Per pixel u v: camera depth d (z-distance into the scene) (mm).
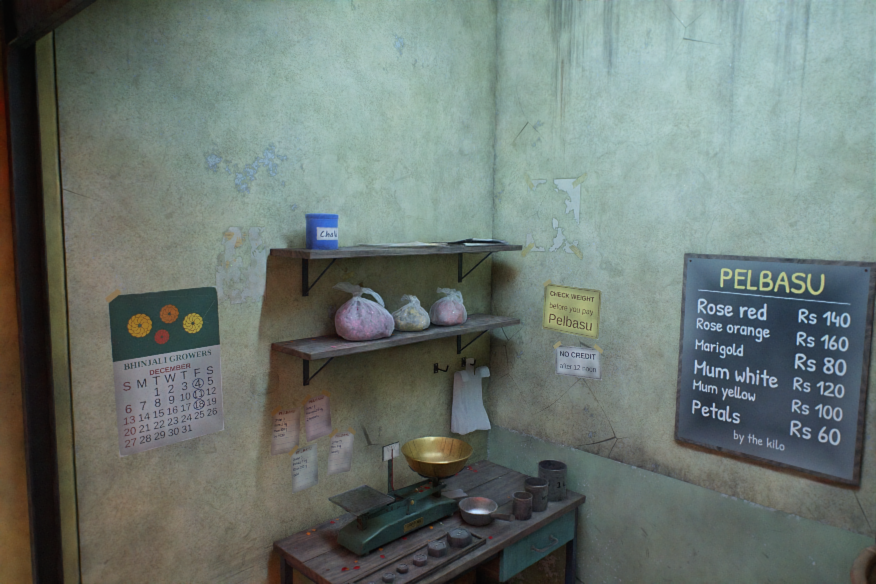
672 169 2175
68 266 1592
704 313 2117
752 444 2037
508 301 2714
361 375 2298
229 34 1839
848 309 1826
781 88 1923
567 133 2456
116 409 1702
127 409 1723
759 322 1998
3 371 1512
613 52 2299
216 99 1828
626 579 2405
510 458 2764
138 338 1727
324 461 2212
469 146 2604
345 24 2122
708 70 2070
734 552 2115
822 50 1841
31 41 1386
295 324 2081
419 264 2458
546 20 2488
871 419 1817
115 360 1690
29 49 1492
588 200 2411
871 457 1823
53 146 1547
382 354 2362
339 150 2147
